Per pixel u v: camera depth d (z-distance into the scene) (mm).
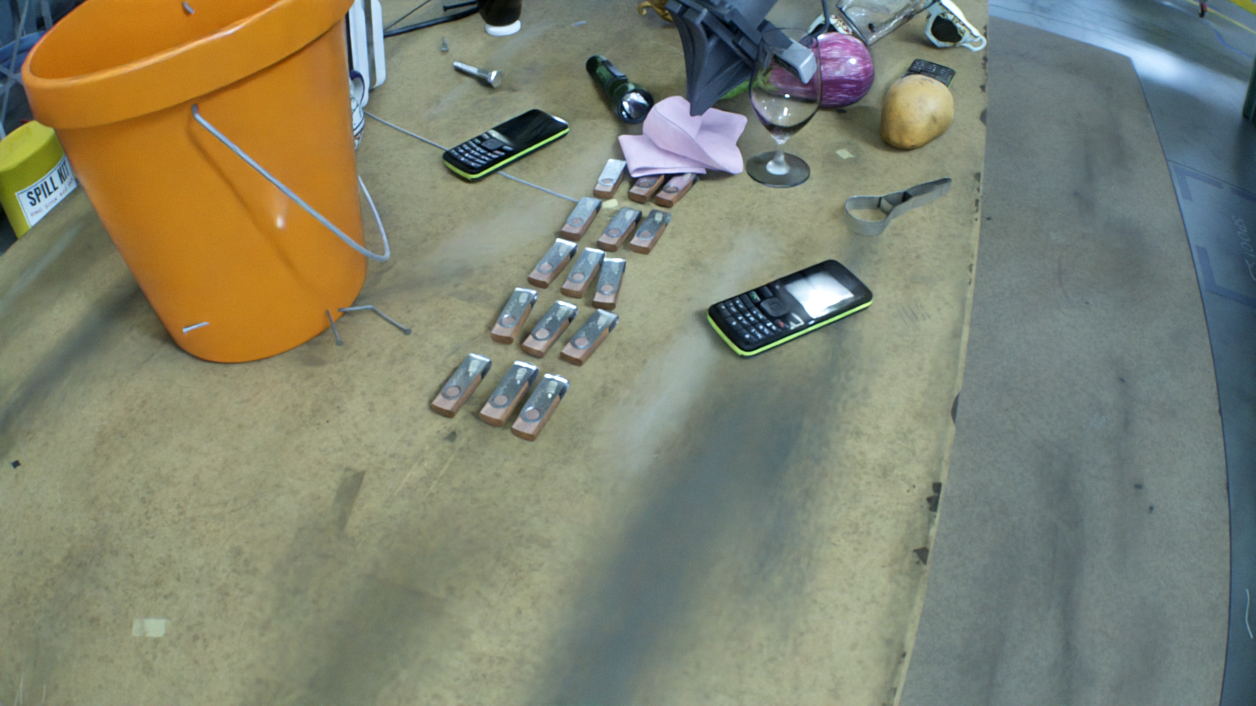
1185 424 1631
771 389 586
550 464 543
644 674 434
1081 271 2039
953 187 771
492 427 566
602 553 493
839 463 537
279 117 492
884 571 475
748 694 423
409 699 422
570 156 817
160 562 480
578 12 1096
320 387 596
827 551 488
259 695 417
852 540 493
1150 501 1488
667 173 786
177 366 614
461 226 736
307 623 455
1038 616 1331
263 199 518
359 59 857
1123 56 3164
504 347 623
